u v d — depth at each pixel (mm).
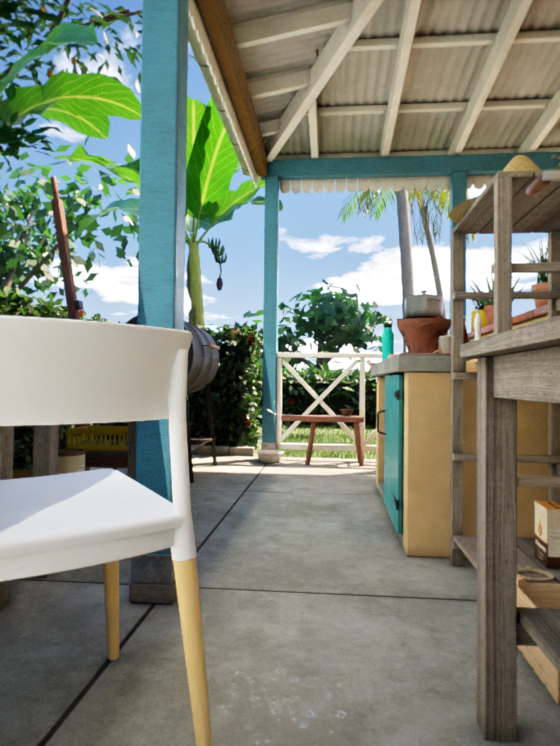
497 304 1535
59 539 865
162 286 1719
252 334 5232
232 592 1794
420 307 3307
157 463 1707
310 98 3988
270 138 4778
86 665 1326
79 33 4611
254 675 1288
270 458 4644
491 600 1066
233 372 5266
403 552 2240
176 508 1012
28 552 839
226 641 1455
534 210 1833
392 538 2441
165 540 990
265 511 2925
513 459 1068
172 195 1723
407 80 4113
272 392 4884
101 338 897
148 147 1734
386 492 2775
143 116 1738
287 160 4931
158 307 1719
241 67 3524
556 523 1702
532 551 1879
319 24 3308
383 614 1636
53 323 844
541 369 828
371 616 1621
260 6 3269
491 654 1064
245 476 4007
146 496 1115
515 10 3187
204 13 2765
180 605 1004
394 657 1380
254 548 2274
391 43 3654
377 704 1177
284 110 4526
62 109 6041
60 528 898
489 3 3369
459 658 1378
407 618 1610
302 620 1589
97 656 1370
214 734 1071
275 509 2974
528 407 2155
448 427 2182
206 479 3866
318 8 3382
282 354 4909
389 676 1290
